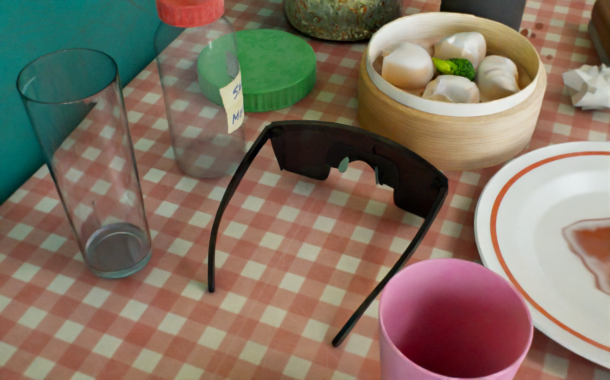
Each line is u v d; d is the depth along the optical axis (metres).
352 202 0.561
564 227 0.533
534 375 0.444
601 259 0.508
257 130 0.631
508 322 0.353
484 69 0.600
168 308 0.486
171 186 0.577
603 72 0.630
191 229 0.541
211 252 0.492
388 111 0.576
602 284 0.492
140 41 0.725
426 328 0.390
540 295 0.470
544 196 0.549
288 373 0.447
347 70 0.700
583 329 0.449
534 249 0.516
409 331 0.386
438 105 0.554
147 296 0.494
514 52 0.639
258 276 0.506
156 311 0.484
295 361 0.453
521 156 0.569
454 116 0.557
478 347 0.383
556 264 0.506
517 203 0.536
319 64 0.708
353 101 0.661
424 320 0.385
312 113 0.648
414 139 0.575
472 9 0.656
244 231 0.539
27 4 0.560
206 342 0.465
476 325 0.377
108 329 0.473
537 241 0.522
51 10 0.588
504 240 0.507
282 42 0.699
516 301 0.343
